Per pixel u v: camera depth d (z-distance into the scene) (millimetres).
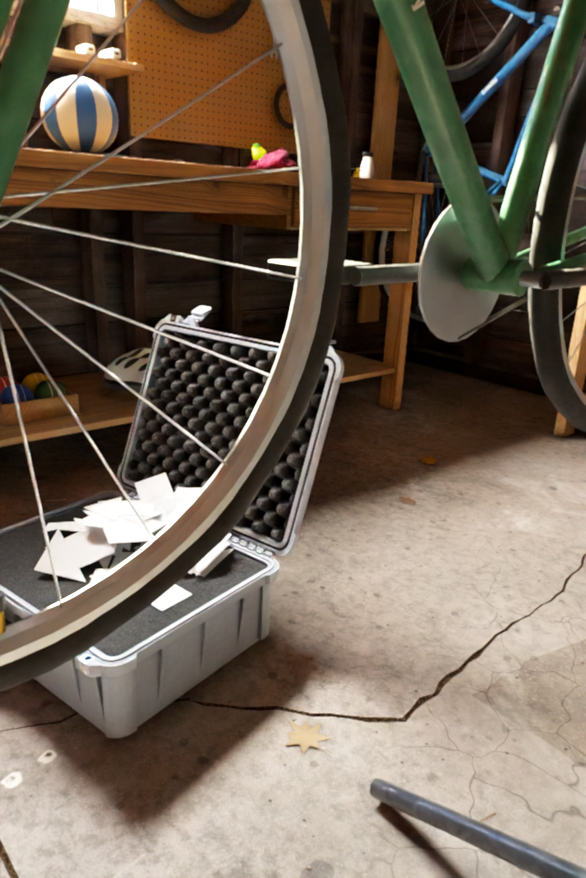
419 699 1180
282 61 538
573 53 763
